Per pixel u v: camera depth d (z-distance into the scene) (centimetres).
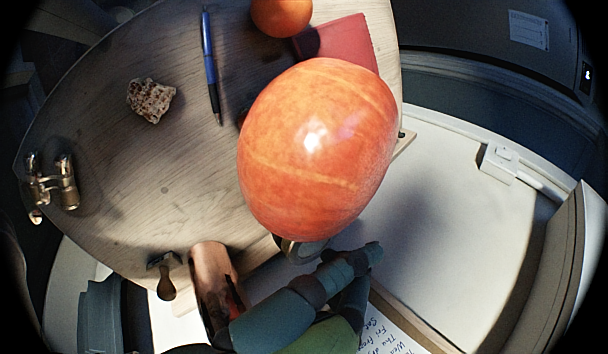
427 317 15.0
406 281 20.1
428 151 36.7
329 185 9.2
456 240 20.9
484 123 79.8
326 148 8.8
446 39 83.5
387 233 27.0
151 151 16.1
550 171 14.7
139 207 17.2
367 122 9.1
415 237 24.5
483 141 30.8
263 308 6.3
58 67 26.1
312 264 27.2
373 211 31.0
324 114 8.8
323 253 14.5
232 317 15.2
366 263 9.5
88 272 31.7
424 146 38.3
